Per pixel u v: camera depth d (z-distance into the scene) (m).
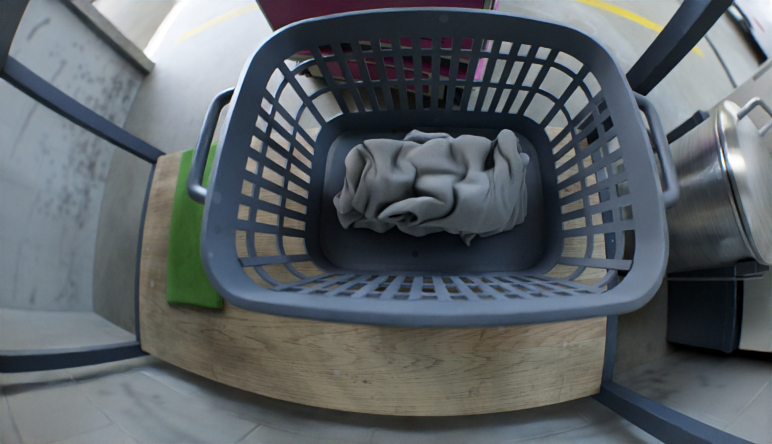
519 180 0.336
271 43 0.274
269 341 0.421
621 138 0.237
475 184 0.324
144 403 0.291
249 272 0.449
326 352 0.410
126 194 0.756
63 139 0.504
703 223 0.236
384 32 0.286
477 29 0.271
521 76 0.332
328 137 0.458
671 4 0.766
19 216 0.299
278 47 0.285
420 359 0.396
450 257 0.419
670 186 0.192
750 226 0.141
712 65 0.649
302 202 0.396
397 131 0.469
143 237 0.493
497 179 0.326
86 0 0.318
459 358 0.391
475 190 0.319
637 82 0.265
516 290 0.261
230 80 0.789
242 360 0.417
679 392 0.277
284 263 0.325
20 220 0.305
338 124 0.454
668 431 0.157
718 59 0.662
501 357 0.384
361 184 0.342
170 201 0.501
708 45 0.682
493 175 0.327
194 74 0.835
